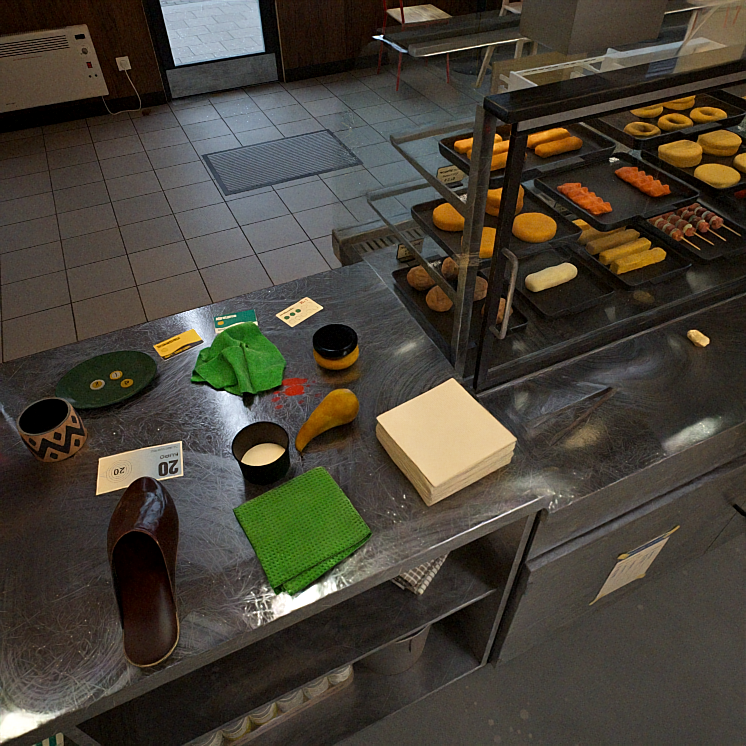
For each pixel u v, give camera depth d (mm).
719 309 1321
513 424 1094
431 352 1134
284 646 1136
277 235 3136
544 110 768
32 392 1076
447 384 1006
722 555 1808
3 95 3919
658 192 1268
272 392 1066
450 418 955
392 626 1160
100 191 3511
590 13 841
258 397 1058
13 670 735
